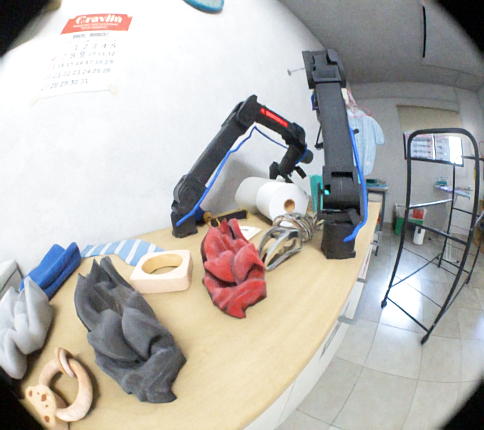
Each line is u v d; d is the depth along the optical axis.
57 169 0.276
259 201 0.503
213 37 0.508
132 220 0.459
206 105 0.572
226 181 0.693
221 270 0.195
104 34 0.223
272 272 0.251
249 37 0.641
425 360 0.395
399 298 1.005
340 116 0.255
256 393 0.084
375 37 0.913
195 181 0.424
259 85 0.747
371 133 1.100
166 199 0.530
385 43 0.933
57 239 0.295
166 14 0.331
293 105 0.981
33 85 0.126
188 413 0.065
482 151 0.760
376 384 0.448
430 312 0.706
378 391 0.400
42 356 0.053
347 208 0.266
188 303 0.192
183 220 0.408
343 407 0.401
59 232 0.299
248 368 0.108
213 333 0.147
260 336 0.141
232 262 0.213
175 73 0.457
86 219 0.358
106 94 0.325
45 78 0.151
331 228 0.260
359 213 0.249
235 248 0.266
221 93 0.606
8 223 0.163
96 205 0.376
